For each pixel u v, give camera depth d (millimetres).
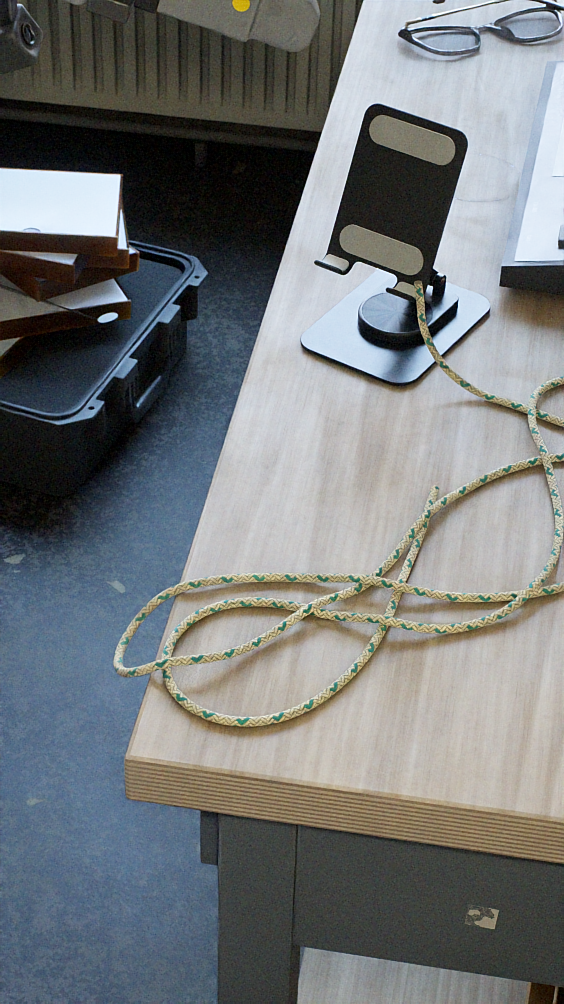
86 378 2465
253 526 1053
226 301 2822
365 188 1141
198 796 929
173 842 2047
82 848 2038
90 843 2043
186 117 3021
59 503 2465
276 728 939
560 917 986
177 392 2650
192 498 2479
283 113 2988
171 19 2921
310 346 1177
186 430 2587
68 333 2540
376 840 973
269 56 2940
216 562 1030
